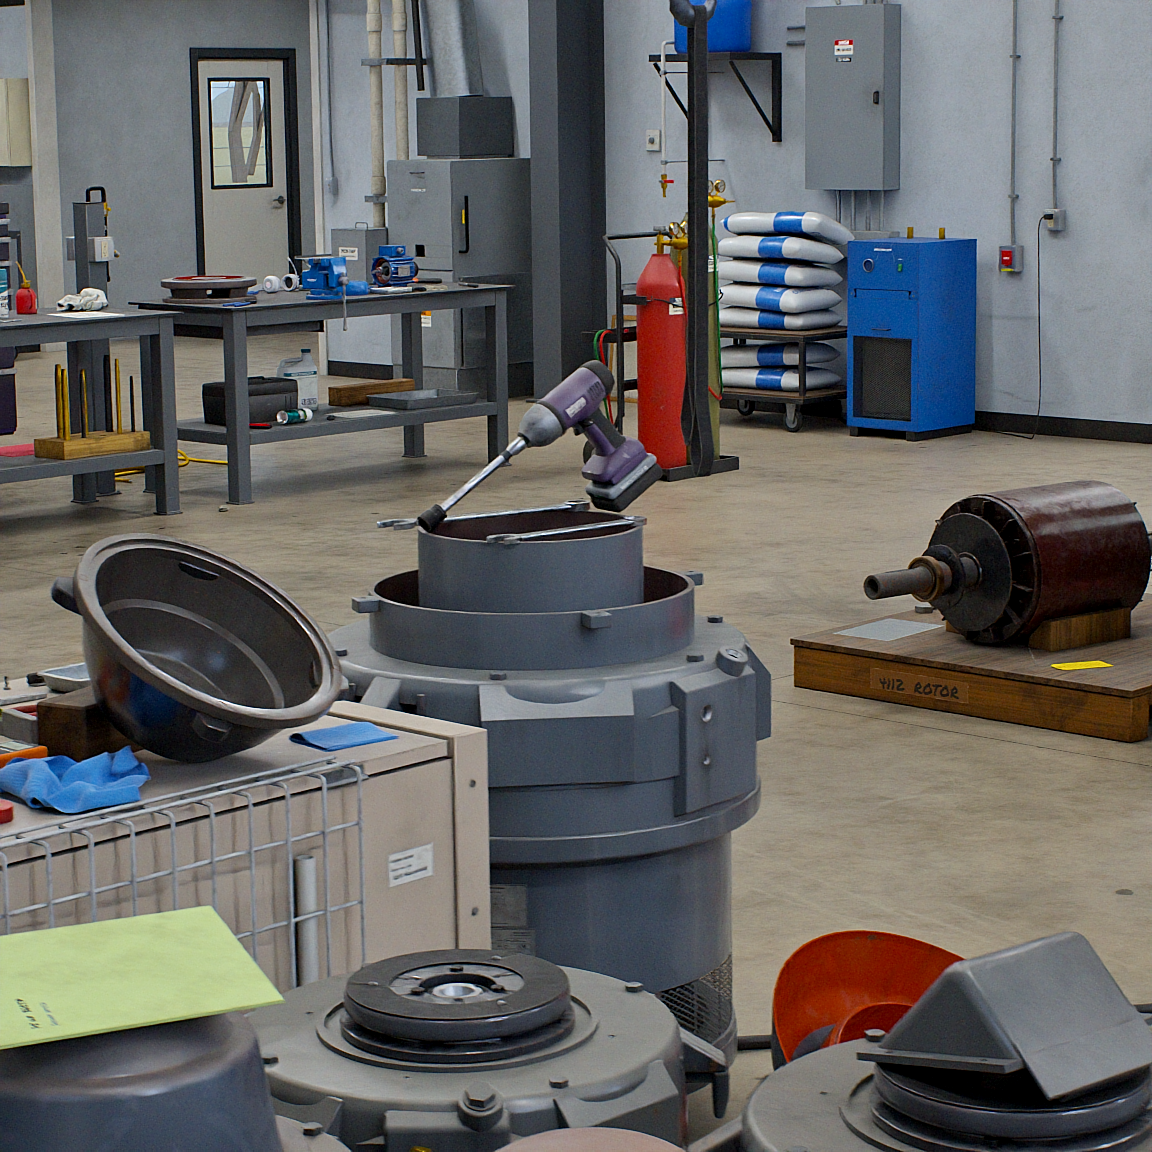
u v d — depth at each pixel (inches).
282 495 485.22
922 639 317.08
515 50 644.82
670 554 415.63
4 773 146.24
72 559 418.46
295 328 484.28
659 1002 132.61
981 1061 101.88
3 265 523.57
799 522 445.77
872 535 431.32
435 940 159.52
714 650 175.73
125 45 811.66
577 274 633.09
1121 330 542.55
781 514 454.75
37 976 106.83
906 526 440.04
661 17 613.00
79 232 481.07
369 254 636.77
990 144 557.86
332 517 458.14
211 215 844.52
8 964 107.74
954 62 561.25
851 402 559.40
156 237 827.32
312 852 151.76
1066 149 545.78
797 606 371.12
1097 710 291.56
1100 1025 104.11
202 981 106.98
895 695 309.76
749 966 216.19
